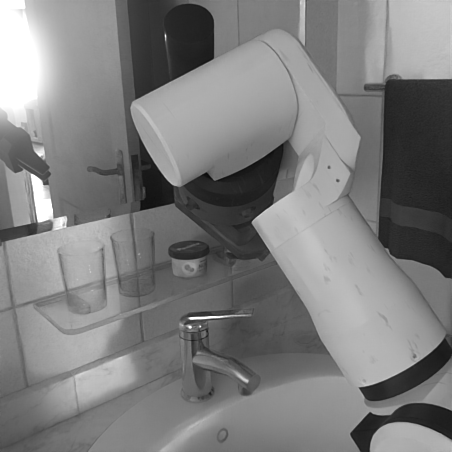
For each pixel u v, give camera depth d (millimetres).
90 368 841
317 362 920
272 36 361
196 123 336
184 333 797
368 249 335
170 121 333
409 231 921
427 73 934
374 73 1016
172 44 363
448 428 273
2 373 770
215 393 845
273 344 1028
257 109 349
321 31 1032
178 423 778
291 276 351
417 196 899
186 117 335
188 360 808
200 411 803
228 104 341
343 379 883
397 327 321
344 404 890
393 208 935
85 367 844
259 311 1056
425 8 912
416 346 320
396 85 899
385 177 948
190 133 336
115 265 851
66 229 787
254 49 355
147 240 880
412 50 946
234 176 408
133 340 903
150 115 333
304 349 1005
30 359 793
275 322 1093
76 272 811
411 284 339
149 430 765
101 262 834
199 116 337
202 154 345
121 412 843
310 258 334
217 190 410
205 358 783
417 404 297
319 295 337
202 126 338
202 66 358
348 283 328
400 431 285
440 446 268
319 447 902
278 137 386
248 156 383
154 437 751
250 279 1050
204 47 364
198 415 794
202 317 796
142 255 880
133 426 775
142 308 748
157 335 933
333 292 332
